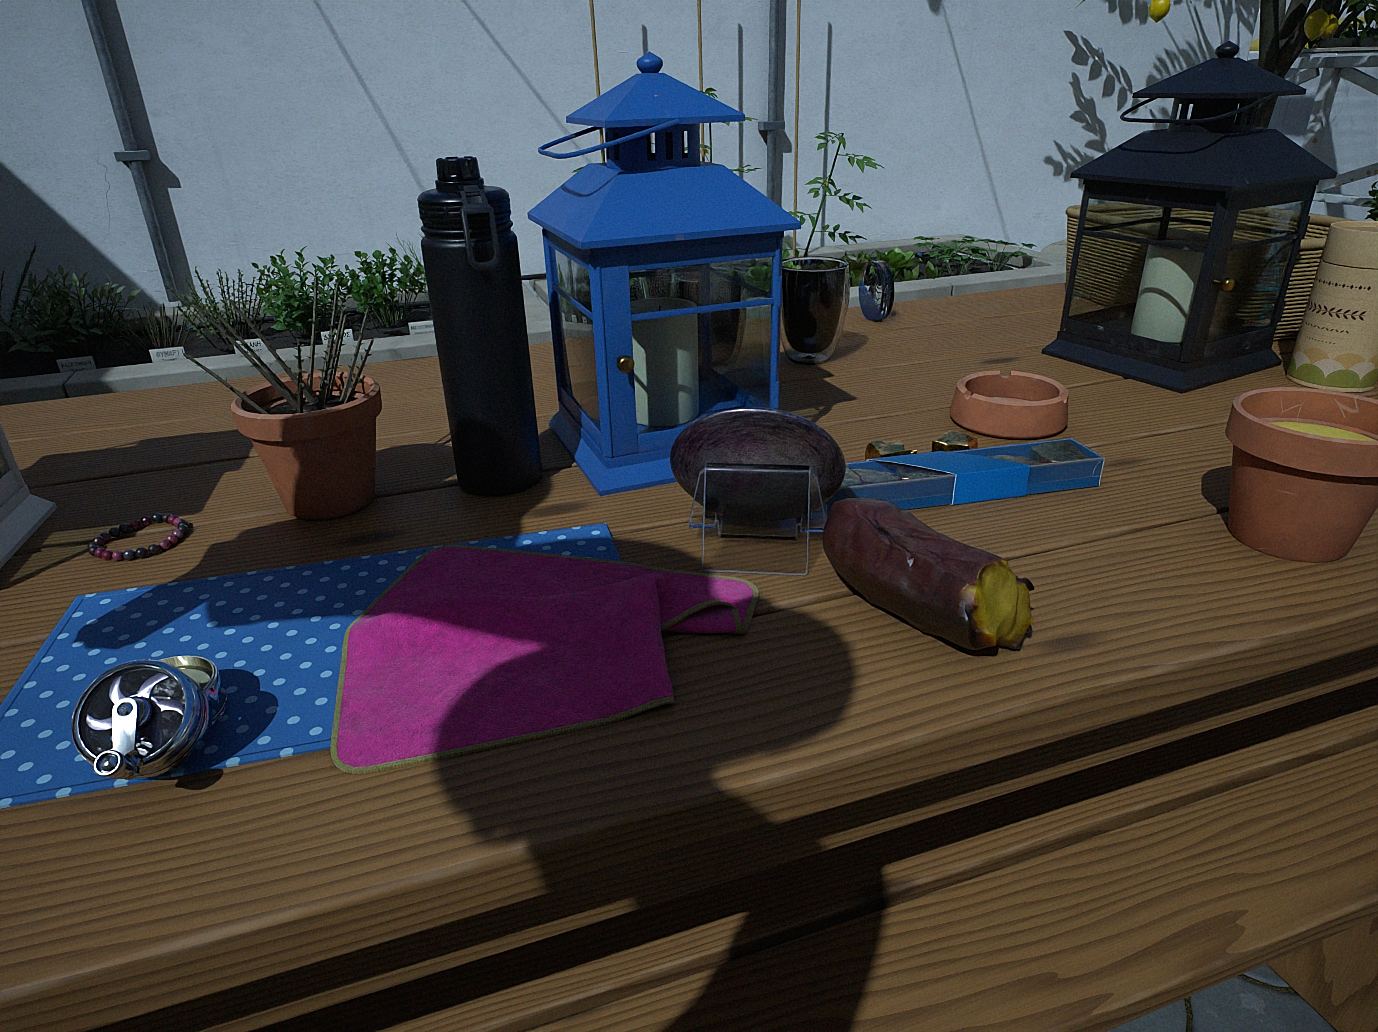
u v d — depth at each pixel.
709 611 0.556
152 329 2.327
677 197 0.671
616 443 0.721
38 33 2.207
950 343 1.104
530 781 0.431
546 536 0.660
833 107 2.968
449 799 0.422
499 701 0.482
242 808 0.420
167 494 0.751
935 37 2.985
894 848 0.769
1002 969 0.663
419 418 0.906
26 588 0.614
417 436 0.860
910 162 3.147
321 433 0.648
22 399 1.880
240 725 0.472
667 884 0.506
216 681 0.472
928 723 0.462
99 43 2.220
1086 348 1.009
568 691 0.486
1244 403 0.625
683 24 2.702
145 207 2.399
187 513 0.716
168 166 2.414
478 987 0.661
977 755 0.475
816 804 0.447
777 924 0.704
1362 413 0.613
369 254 2.678
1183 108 0.893
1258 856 0.751
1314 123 3.320
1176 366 0.921
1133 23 3.211
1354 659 0.657
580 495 0.727
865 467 0.711
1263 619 0.540
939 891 0.728
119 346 2.350
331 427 0.650
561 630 0.533
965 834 0.781
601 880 0.487
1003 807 0.809
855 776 0.448
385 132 2.555
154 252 2.461
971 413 0.823
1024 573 0.596
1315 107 3.307
